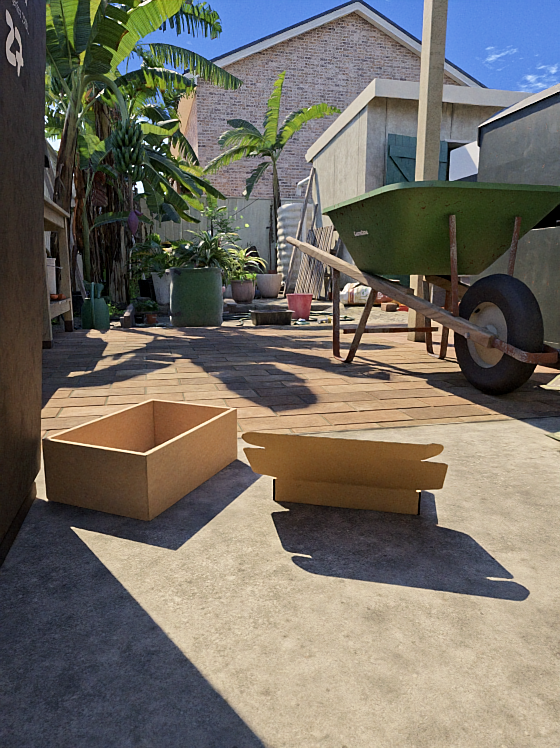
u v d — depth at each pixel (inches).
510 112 89.64
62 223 128.73
